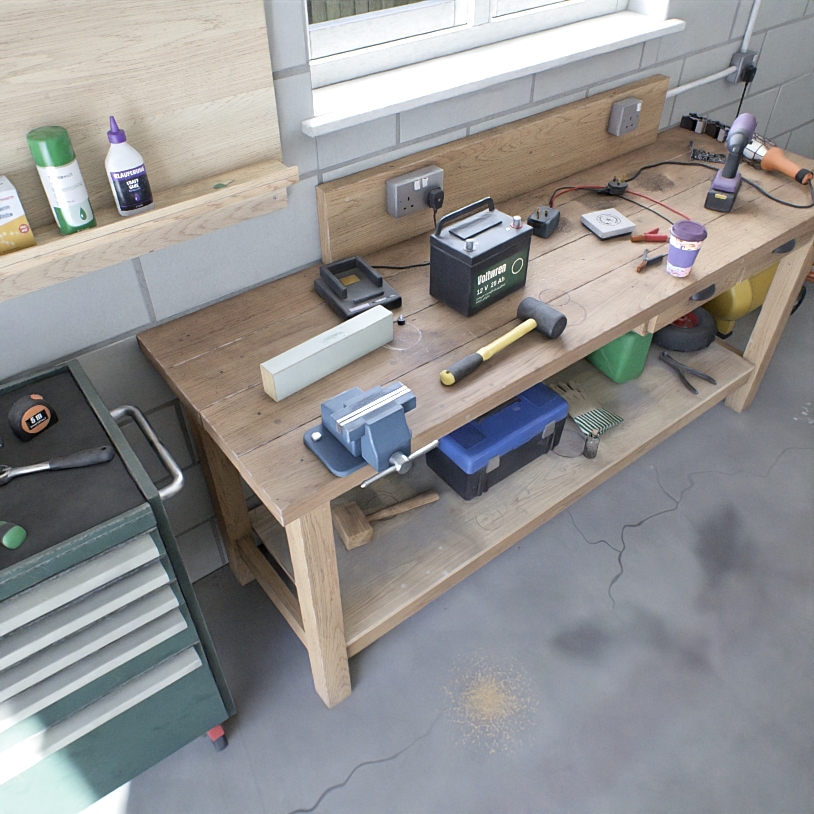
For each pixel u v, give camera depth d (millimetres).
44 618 1176
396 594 1868
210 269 1608
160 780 1748
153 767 1770
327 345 1429
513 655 1990
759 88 2641
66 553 1131
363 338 1486
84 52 1205
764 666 1968
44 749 1308
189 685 1527
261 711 1873
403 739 1822
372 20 1705
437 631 2043
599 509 2368
